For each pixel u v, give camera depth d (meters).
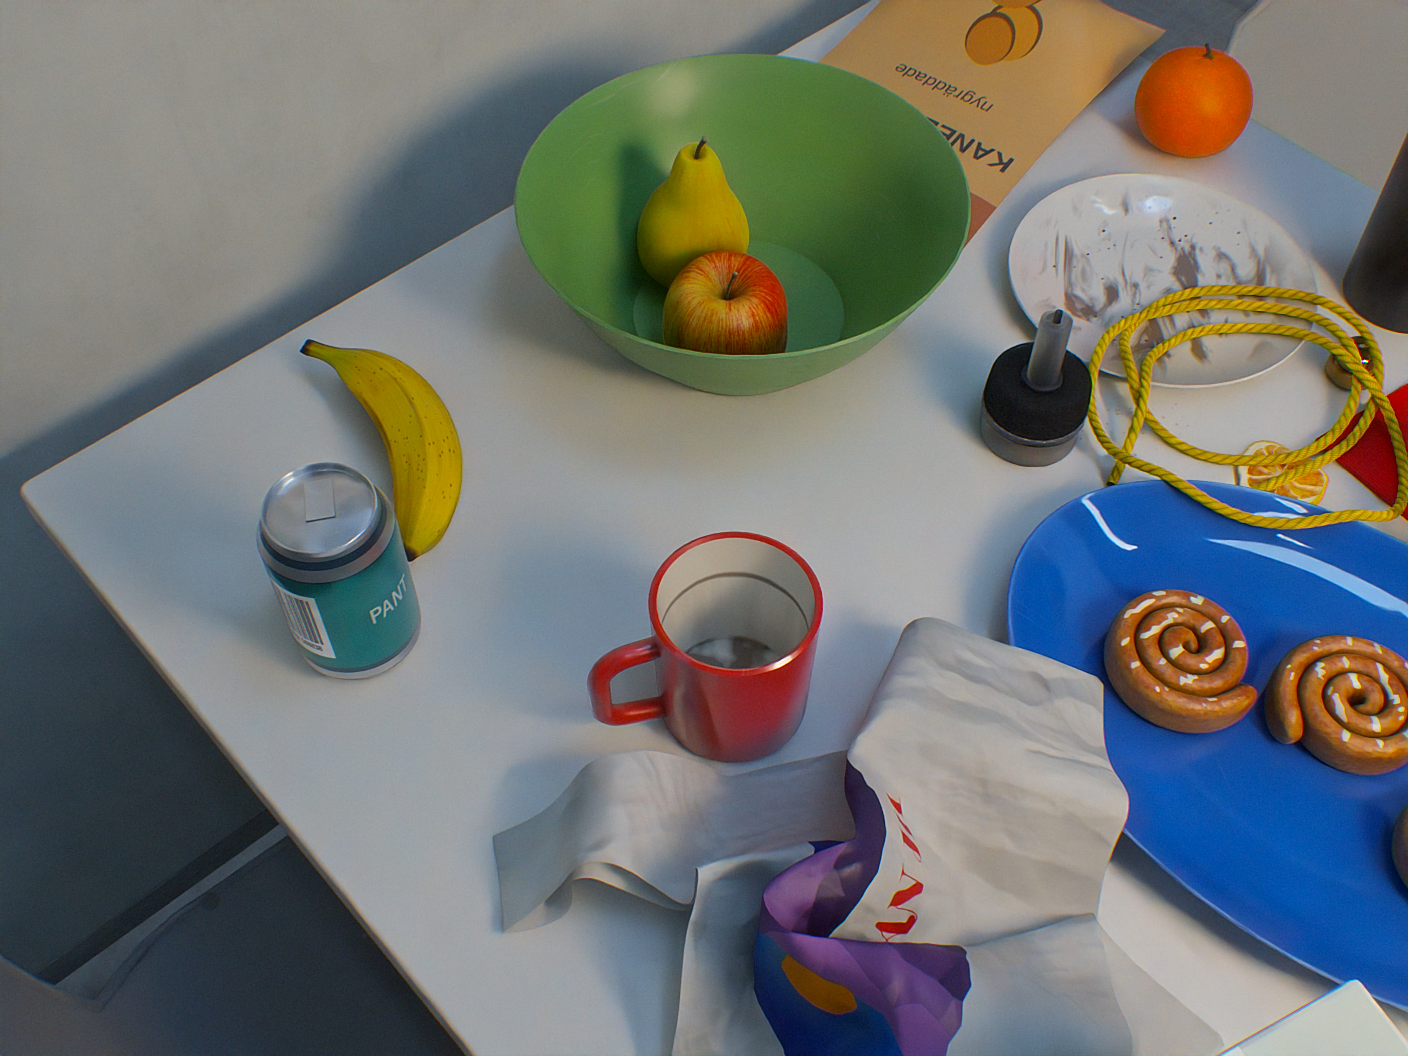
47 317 0.915
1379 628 0.799
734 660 0.793
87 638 1.111
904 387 0.914
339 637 0.748
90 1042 0.888
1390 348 0.931
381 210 1.049
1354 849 0.727
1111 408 0.903
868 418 0.900
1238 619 0.806
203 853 1.395
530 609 0.820
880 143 0.932
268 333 1.047
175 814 1.324
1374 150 1.231
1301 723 0.746
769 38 1.226
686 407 0.905
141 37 0.843
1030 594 0.795
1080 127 1.058
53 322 0.920
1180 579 0.817
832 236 0.961
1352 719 0.741
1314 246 0.986
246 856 1.521
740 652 0.796
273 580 0.727
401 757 0.766
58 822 1.220
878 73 1.074
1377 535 0.813
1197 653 0.764
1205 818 0.734
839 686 0.790
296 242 1.014
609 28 1.093
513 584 0.829
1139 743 0.759
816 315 0.942
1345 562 0.815
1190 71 0.989
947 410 0.903
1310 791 0.746
